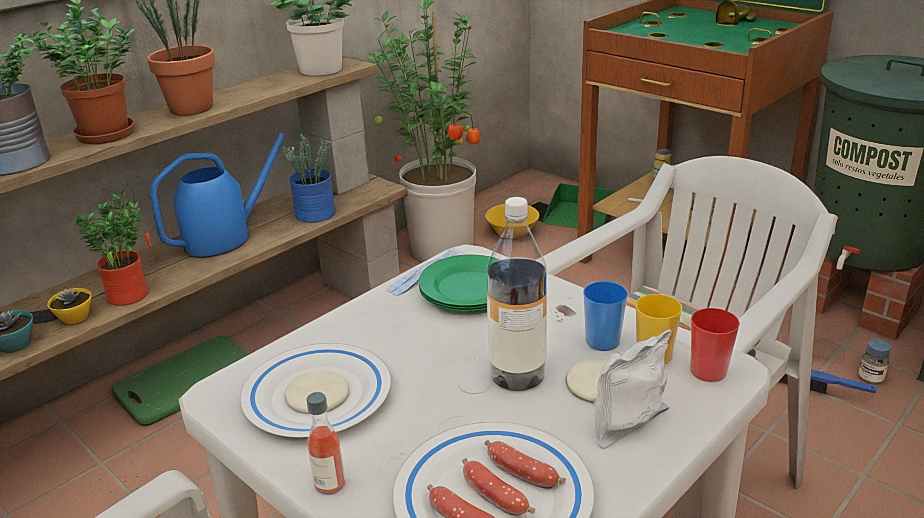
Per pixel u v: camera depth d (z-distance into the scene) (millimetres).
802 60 2588
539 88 3705
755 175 1827
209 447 1257
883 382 2394
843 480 2060
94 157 2055
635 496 1091
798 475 2021
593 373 1313
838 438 2196
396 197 2752
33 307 2188
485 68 3482
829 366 2474
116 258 2217
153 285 2265
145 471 2200
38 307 2187
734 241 1896
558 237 3287
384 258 2832
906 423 2233
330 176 2559
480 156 3640
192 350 2647
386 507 1094
